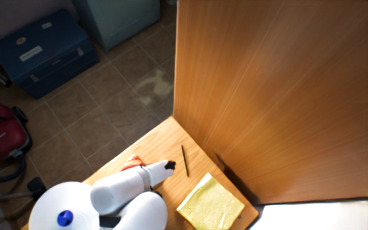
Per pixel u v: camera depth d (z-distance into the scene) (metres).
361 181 0.401
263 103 0.487
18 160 1.606
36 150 1.767
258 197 0.870
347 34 0.273
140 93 1.978
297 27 0.318
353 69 0.293
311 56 0.328
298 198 0.622
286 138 0.498
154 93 1.982
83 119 1.874
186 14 0.510
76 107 1.914
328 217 0.474
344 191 0.453
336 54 0.298
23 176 1.691
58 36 1.780
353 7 0.252
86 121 1.868
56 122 1.858
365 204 0.420
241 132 0.651
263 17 0.352
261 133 0.568
